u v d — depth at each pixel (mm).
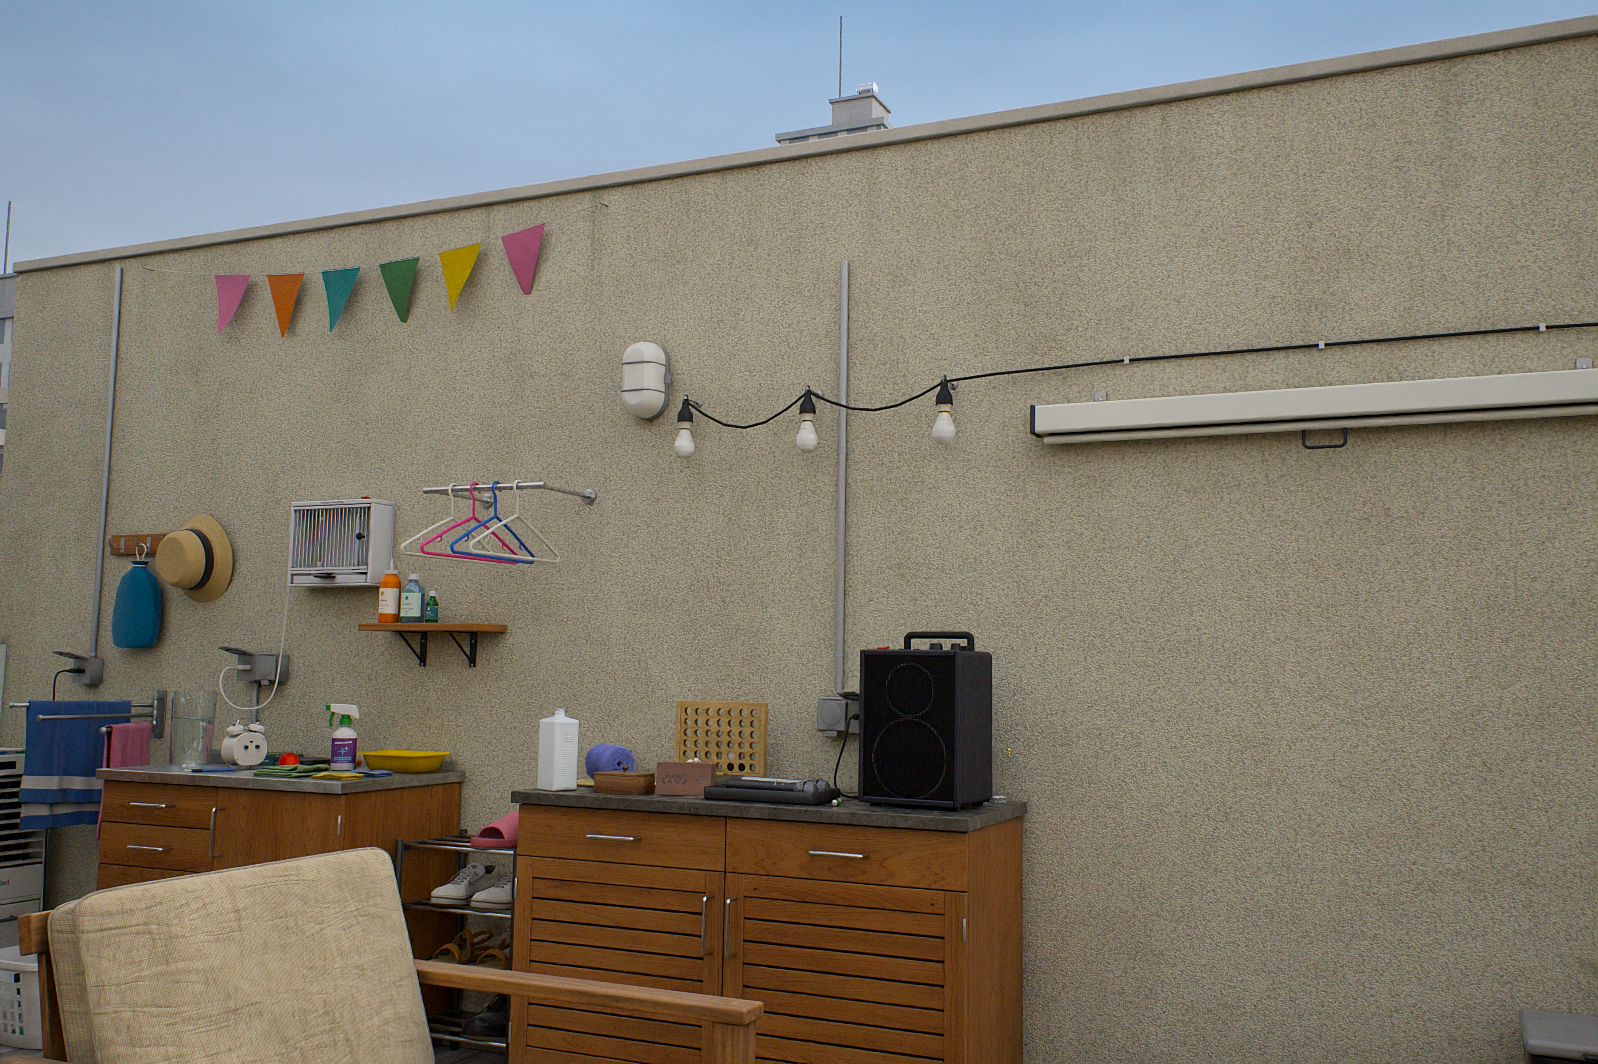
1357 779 3181
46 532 5071
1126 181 3542
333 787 3738
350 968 2304
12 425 5204
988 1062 3173
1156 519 3426
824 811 3198
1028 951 3450
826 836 3212
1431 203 3239
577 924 3471
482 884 3988
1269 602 3297
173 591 4782
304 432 4609
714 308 4008
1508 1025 3011
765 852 3271
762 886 3266
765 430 3899
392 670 4359
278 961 2180
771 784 3363
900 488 3714
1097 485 3495
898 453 3726
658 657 3969
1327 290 3314
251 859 3857
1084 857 3416
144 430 4918
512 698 4162
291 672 4529
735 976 3271
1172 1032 3292
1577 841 2992
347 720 4172
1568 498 3063
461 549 4296
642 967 3380
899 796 3259
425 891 4043
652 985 3364
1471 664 3108
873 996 3131
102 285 5080
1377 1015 3117
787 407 3789
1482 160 3203
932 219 3753
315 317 4640
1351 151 3324
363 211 4572
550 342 4235
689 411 3914
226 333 4801
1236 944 3252
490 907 3778
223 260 4841
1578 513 3052
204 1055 2006
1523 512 3096
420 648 4318
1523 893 3024
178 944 2032
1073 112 3599
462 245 4413
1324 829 3199
